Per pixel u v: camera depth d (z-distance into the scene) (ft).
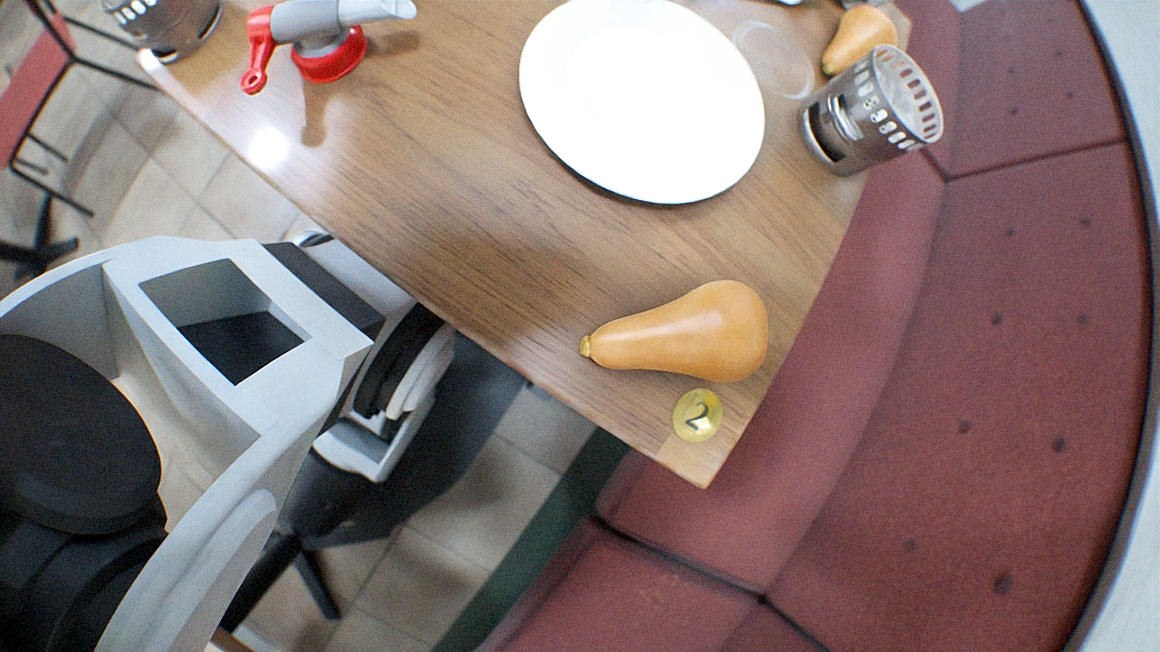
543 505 3.299
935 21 2.823
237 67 0.840
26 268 2.132
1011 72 2.084
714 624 2.016
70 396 0.279
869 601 1.493
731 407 1.036
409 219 0.921
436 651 2.938
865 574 1.623
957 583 1.152
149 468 0.336
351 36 0.824
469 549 3.221
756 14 1.137
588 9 0.978
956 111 2.693
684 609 1.987
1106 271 1.042
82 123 2.495
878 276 2.320
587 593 1.901
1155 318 0.668
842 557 1.816
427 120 0.937
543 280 0.968
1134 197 0.882
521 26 0.990
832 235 1.125
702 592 2.010
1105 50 0.993
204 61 0.815
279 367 0.576
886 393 2.239
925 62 2.664
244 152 0.845
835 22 1.215
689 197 0.984
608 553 1.931
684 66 1.044
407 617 3.068
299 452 0.560
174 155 2.843
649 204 1.023
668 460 1.000
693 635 1.990
